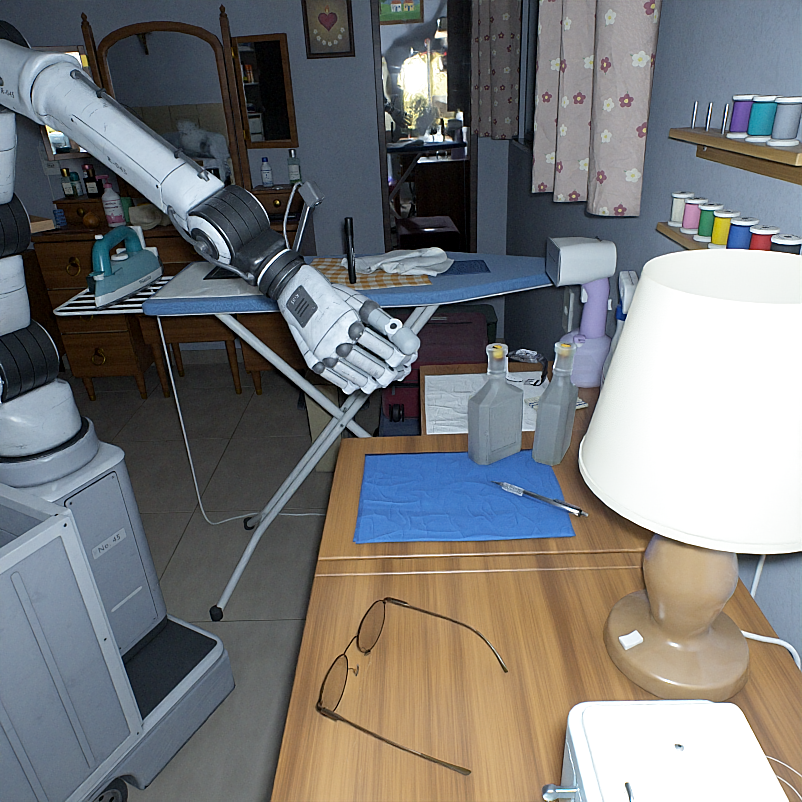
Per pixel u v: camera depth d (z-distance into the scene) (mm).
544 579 698
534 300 2309
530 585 690
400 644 627
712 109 886
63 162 2873
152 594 1380
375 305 733
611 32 937
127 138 763
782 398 398
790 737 522
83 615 1043
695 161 945
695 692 544
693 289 525
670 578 535
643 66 937
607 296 1157
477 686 580
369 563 734
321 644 632
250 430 2630
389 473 895
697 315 407
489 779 503
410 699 571
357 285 1377
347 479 891
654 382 437
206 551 1956
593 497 826
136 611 1344
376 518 804
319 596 691
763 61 753
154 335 2787
